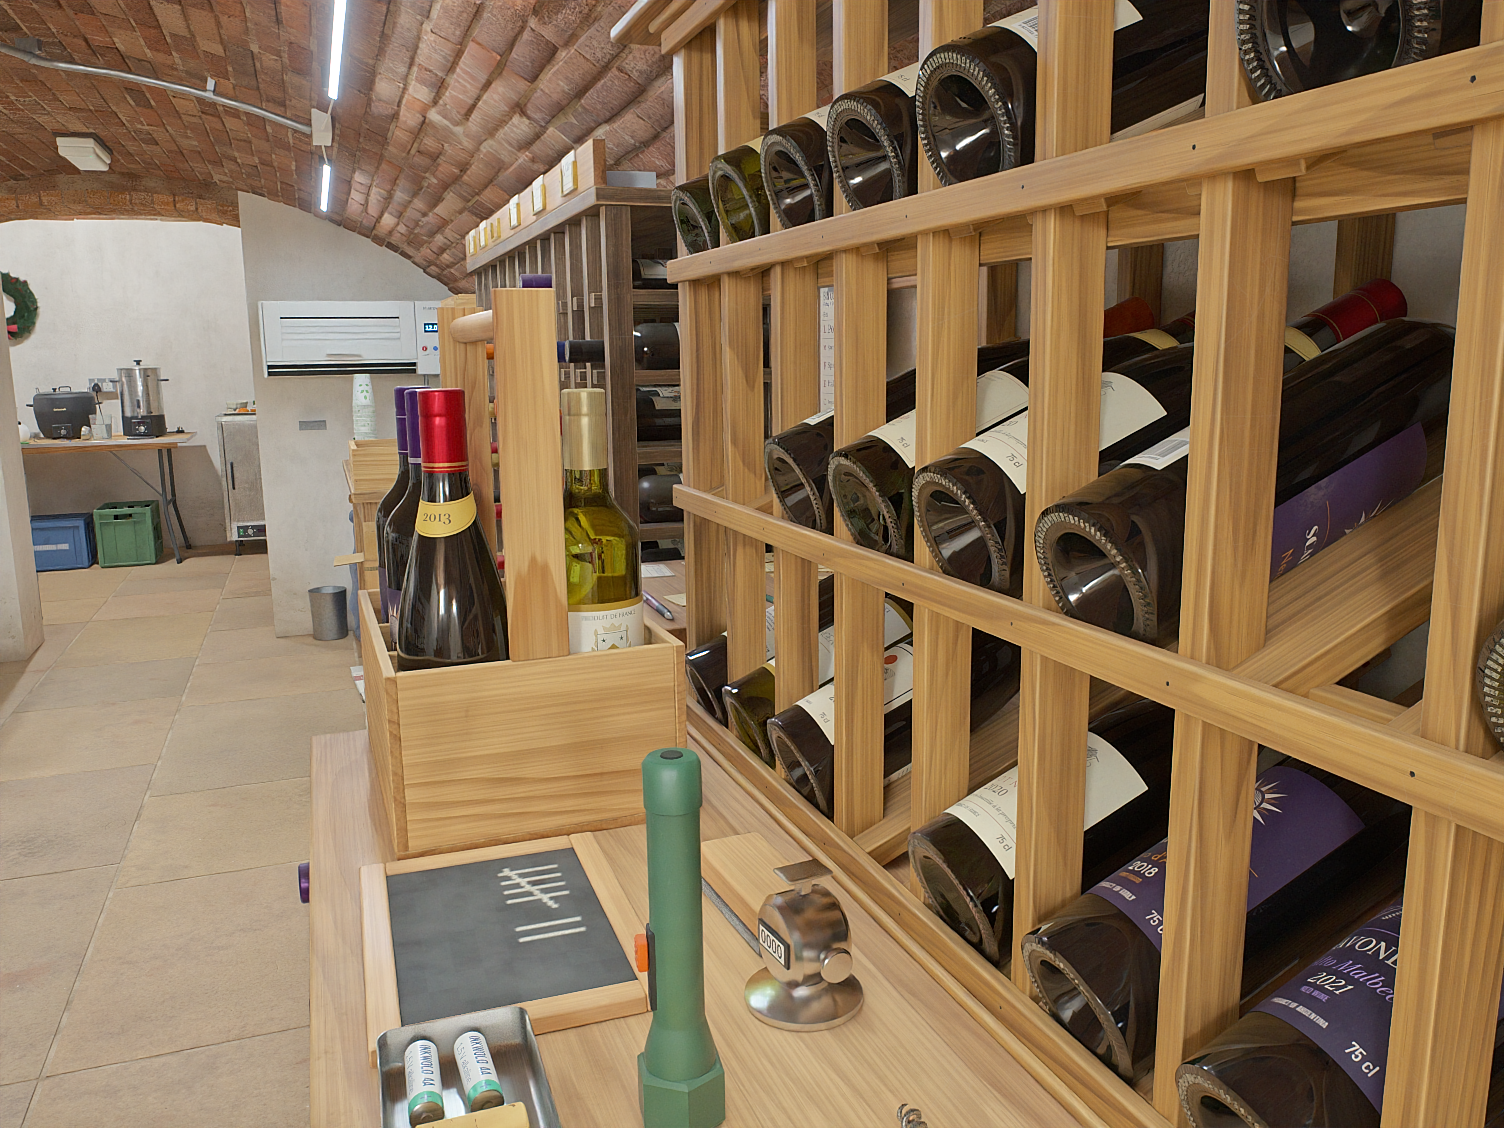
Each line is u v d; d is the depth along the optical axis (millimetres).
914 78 612
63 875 2686
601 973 608
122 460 6851
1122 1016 476
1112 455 552
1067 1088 509
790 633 831
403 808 756
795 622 831
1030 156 513
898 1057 546
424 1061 517
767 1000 583
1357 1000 412
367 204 3941
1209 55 401
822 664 883
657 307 1637
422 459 775
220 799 3145
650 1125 490
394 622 867
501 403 738
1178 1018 455
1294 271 781
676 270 964
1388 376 483
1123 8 521
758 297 892
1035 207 490
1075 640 484
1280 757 826
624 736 806
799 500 788
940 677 635
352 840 800
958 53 513
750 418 905
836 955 558
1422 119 316
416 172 3003
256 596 5833
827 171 696
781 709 839
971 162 560
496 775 776
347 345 4653
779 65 761
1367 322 626
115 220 6987
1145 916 496
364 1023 579
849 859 720
